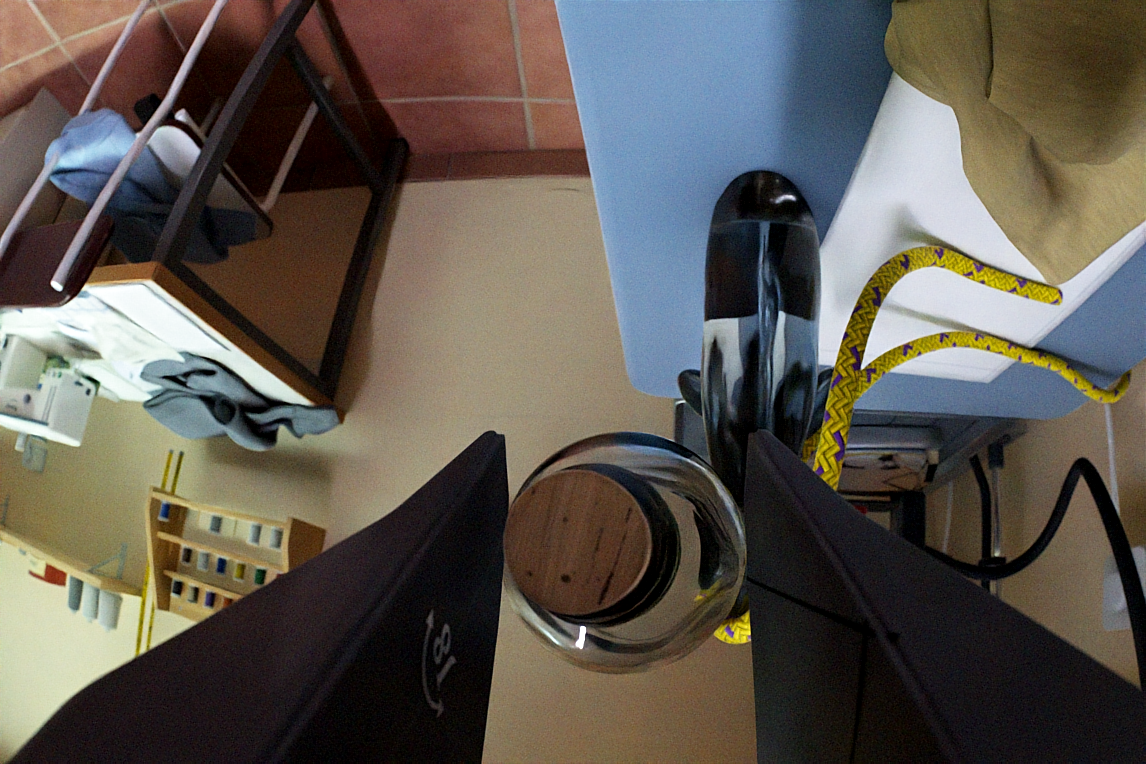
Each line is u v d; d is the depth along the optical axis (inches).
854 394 7.90
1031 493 27.93
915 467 20.43
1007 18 4.23
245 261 62.86
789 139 8.66
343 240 61.13
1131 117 4.73
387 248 59.68
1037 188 6.82
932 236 9.90
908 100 7.24
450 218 59.68
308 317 58.39
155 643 48.64
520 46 48.21
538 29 46.17
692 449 27.00
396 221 60.76
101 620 45.63
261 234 47.12
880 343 13.97
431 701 2.25
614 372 51.23
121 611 50.37
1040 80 4.48
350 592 1.99
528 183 59.71
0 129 47.71
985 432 21.03
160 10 42.64
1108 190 6.93
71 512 55.67
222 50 48.53
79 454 58.24
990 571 19.83
